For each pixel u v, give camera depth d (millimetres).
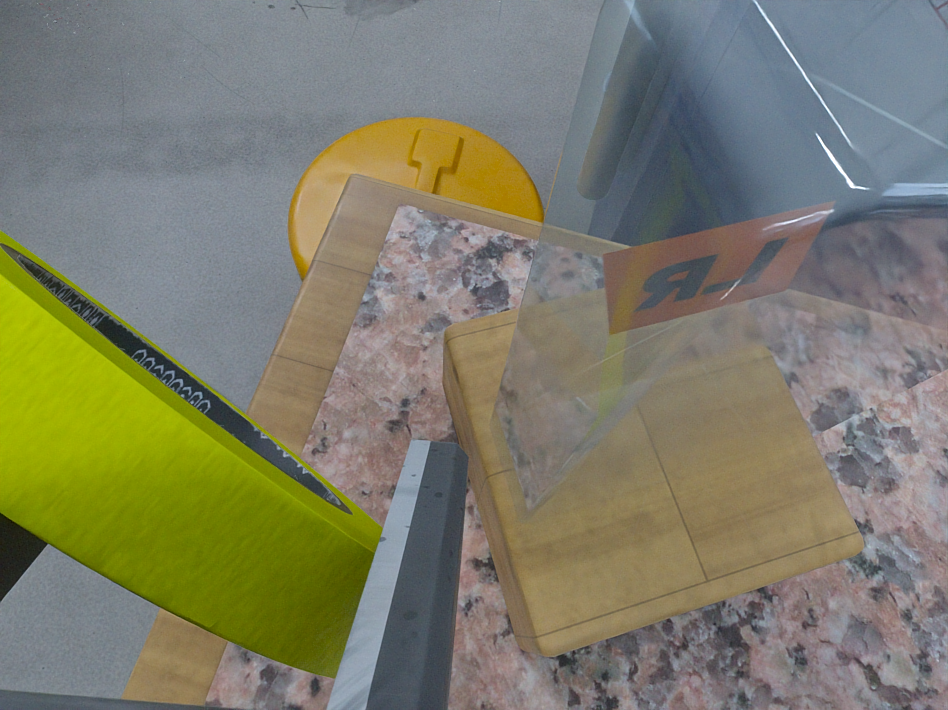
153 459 75
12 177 1342
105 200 1335
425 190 903
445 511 81
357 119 1455
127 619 1041
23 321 73
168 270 1283
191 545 78
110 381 74
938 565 234
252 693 206
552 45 1578
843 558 185
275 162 1397
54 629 1029
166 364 165
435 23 1582
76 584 1056
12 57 1462
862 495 242
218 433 87
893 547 236
